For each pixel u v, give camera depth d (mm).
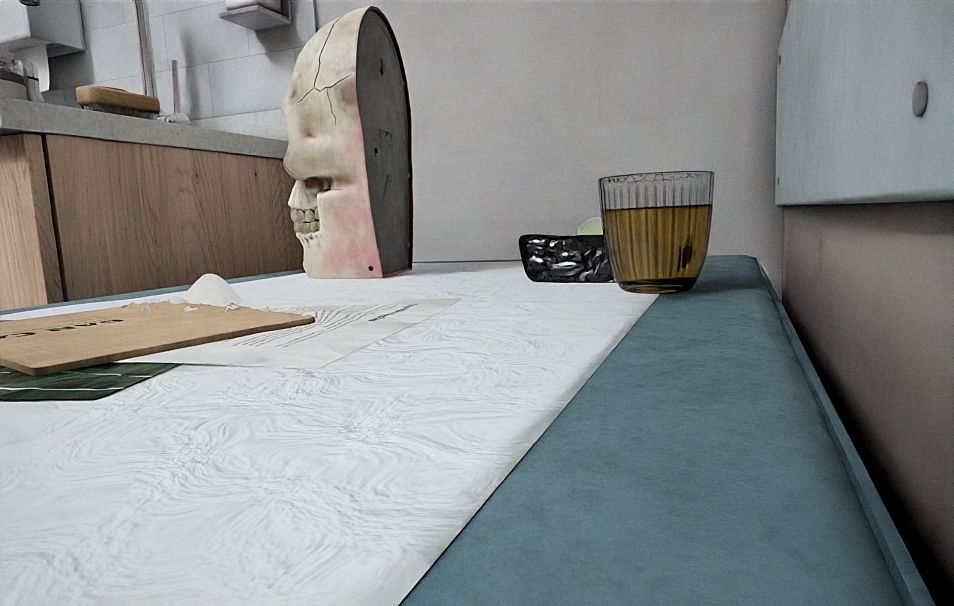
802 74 493
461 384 227
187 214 802
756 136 828
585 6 885
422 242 1031
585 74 898
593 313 375
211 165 839
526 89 932
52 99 1291
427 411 196
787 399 194
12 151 628
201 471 155
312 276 714
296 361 276
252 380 247
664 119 867
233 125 1120
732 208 851
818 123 399
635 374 231
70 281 661
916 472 226
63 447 177
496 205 975
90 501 140
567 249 555
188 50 1144
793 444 157
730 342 278
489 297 475
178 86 1065
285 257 978
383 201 704
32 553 118
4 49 793
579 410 191
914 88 182
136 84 1202
